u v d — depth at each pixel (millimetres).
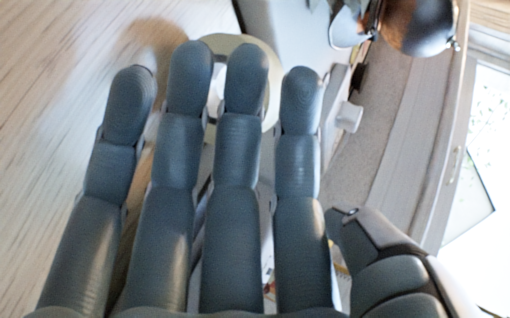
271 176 187
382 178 585
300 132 98
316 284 74
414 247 57
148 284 66
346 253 77
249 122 100
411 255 54
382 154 625
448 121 577
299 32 247
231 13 176
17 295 101
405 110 641
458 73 623
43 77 88
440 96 640
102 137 76
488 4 740
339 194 605
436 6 271
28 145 91
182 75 83
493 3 767
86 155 118
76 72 100
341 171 625
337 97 384
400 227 537
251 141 100
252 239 86
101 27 102
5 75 76
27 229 99
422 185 563
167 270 70
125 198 79
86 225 66
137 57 125
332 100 380
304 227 88
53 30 85
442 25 279
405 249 57
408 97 653
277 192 101
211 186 102
